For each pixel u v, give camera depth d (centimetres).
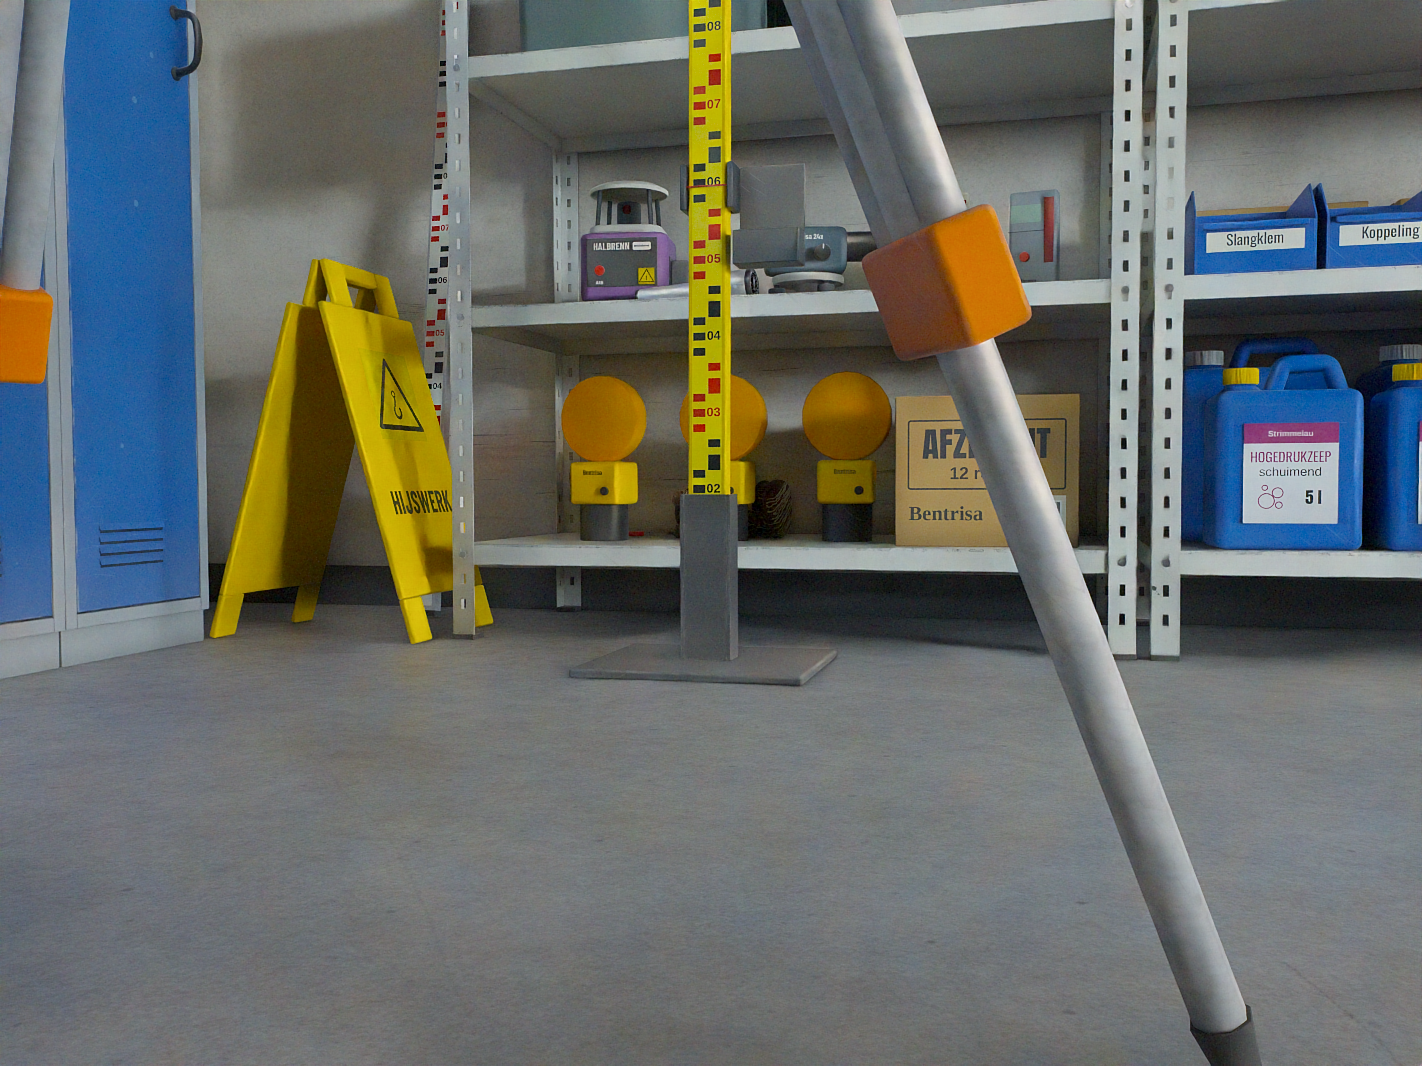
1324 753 115.3
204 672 166.9
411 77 250.2
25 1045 56.6
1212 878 79.3
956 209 43.8
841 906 74.2
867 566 184.0
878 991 61.8
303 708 139.9
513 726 129.0
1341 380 175.6
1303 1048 55.7
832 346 229.2
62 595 170.9
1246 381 177.3
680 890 77.1
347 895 76.6
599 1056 55.0
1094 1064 54.2
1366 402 198.7
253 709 139.5
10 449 162.4
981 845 86.4
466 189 197.3
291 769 110.2
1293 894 76.3
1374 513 176.5
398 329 217.1
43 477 167.6
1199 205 214.3
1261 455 173.2
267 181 259.3
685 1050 55.5
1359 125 207.7
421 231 251.0
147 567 186.8
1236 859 83.2
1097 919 71.9
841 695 146.9
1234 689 150.4
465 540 199.7
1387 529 170.8
